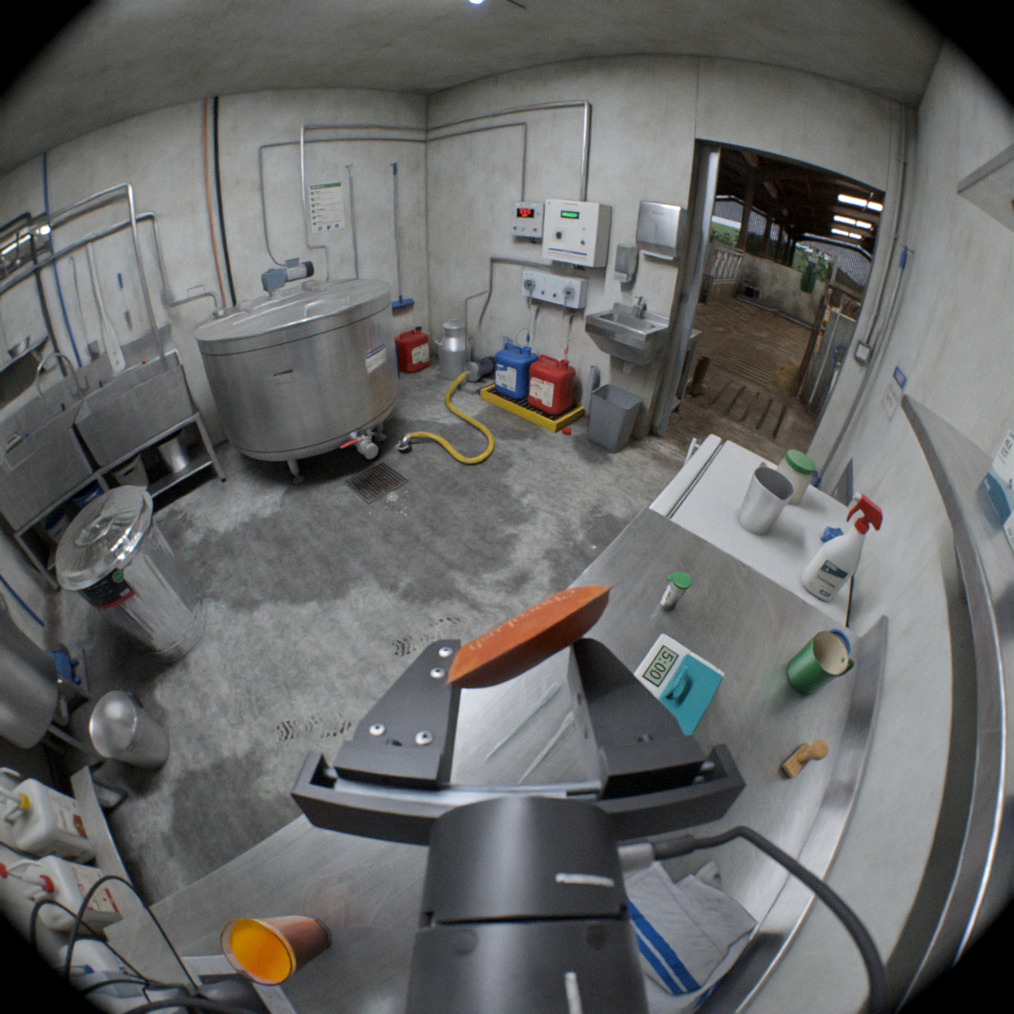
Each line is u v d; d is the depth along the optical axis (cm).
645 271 205.3
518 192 227.8
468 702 51.1
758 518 81.2
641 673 49.5
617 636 59.6
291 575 173.9
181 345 201.9
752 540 82.9
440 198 273.7
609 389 260.6
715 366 416.8
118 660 120.8
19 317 87.4
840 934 10.2
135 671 119.7
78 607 135.3
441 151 242.8
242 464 241.1
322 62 114.9
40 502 117.6
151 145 100.6
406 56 130.1
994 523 13.5
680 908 26.5
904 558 51.9
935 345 56.6
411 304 329.7
